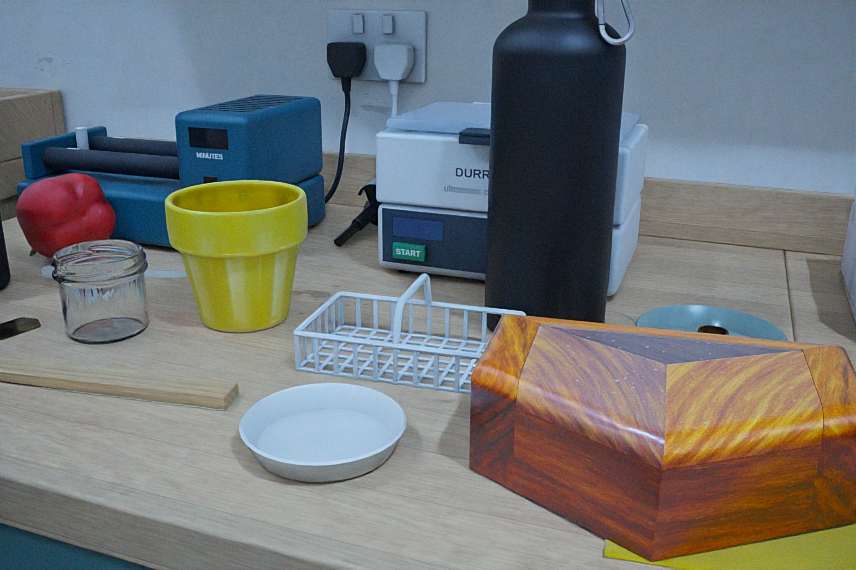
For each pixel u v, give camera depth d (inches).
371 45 35.96
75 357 22.78
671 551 14.71
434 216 27.86
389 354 22.91
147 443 18.54
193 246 22.93
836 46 30.05
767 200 31.99
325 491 16.85
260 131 29.64
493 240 23.52
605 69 21.14
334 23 36.23
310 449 18.07
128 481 17.11
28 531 18.91
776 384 15.84
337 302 24.55
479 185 27.02
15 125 40.31
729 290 28.09
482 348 23.35
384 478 17.31
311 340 22.86
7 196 40.41
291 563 15.11
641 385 15.85
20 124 40.59
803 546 15.10
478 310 23.37
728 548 15.05
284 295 24.70
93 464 17.70
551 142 21.52
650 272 29.81
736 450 14.33
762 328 23.72
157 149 35.06
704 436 14.26
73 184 29.34
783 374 16.25
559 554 15.00
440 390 21.09
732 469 14.43
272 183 25.92
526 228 22.48
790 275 29.60
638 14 32.12
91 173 34.78
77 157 33.23
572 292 22.93
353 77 35.99
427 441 18.73
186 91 40.35
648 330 18.38
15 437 18.71
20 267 29.99
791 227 31.99
